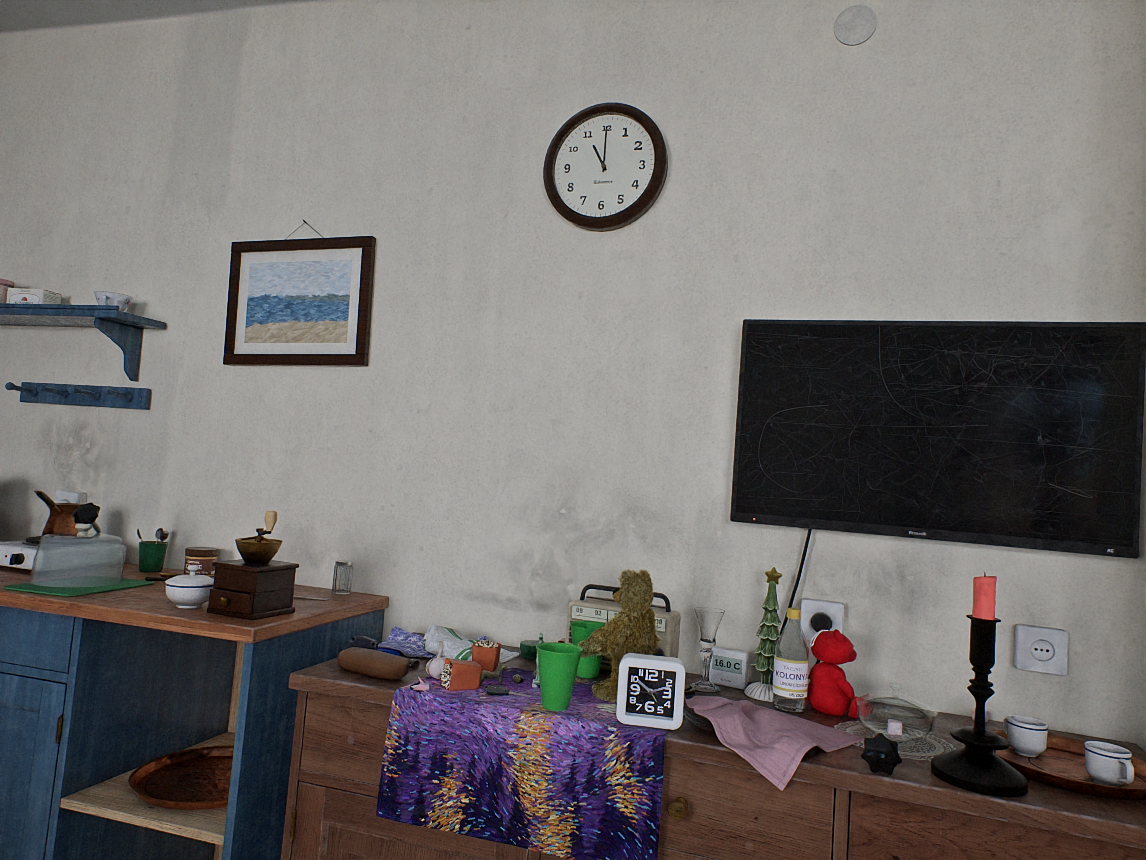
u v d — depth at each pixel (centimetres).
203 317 230.1
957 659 165.7
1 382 251.1
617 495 189.7
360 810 152.4
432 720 146.3
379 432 210.4
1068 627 160.3
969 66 173.5
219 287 229.1
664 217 191.2
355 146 218.8
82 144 248.1
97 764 178.0
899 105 177.1
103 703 178.3
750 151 186.2
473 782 143.1
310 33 225.9
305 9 227.0
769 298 182.3
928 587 168.3
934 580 168.0
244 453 222.7
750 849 130.9
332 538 212.3
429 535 203.7
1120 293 162.0
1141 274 161.2
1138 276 161.3
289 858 156.1
